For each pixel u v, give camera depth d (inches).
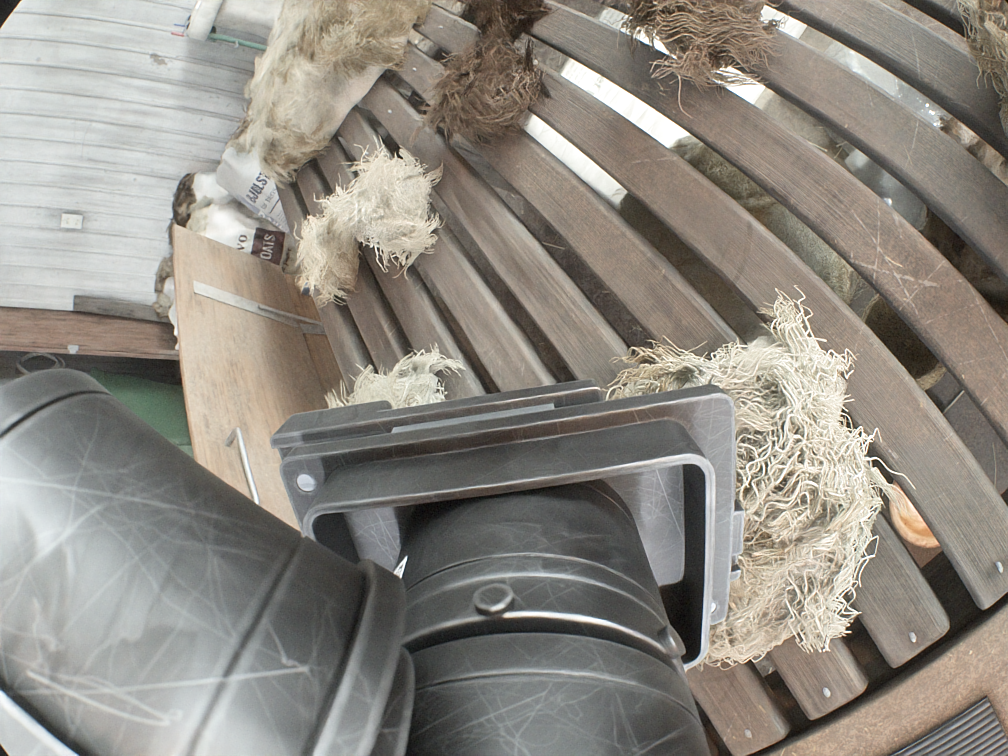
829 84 9.27
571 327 14.44
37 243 75.40
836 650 8.97
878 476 7.50
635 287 13.06
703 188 11.73
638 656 2.73
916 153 8.04
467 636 2.93
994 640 6.41
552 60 59.25
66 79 57.92
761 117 10.56
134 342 98.56
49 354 129.52
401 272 20.28
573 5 56.91
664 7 10.47
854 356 9.26
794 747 9.12
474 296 17.23
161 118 75.59
